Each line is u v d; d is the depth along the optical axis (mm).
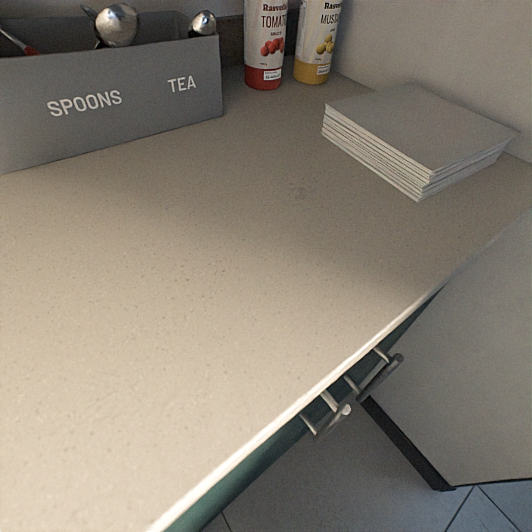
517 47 365
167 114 374
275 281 248
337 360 209
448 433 767
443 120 369
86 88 308
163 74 342
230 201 309
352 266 264
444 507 899
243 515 857
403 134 340
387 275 260
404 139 333
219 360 204
